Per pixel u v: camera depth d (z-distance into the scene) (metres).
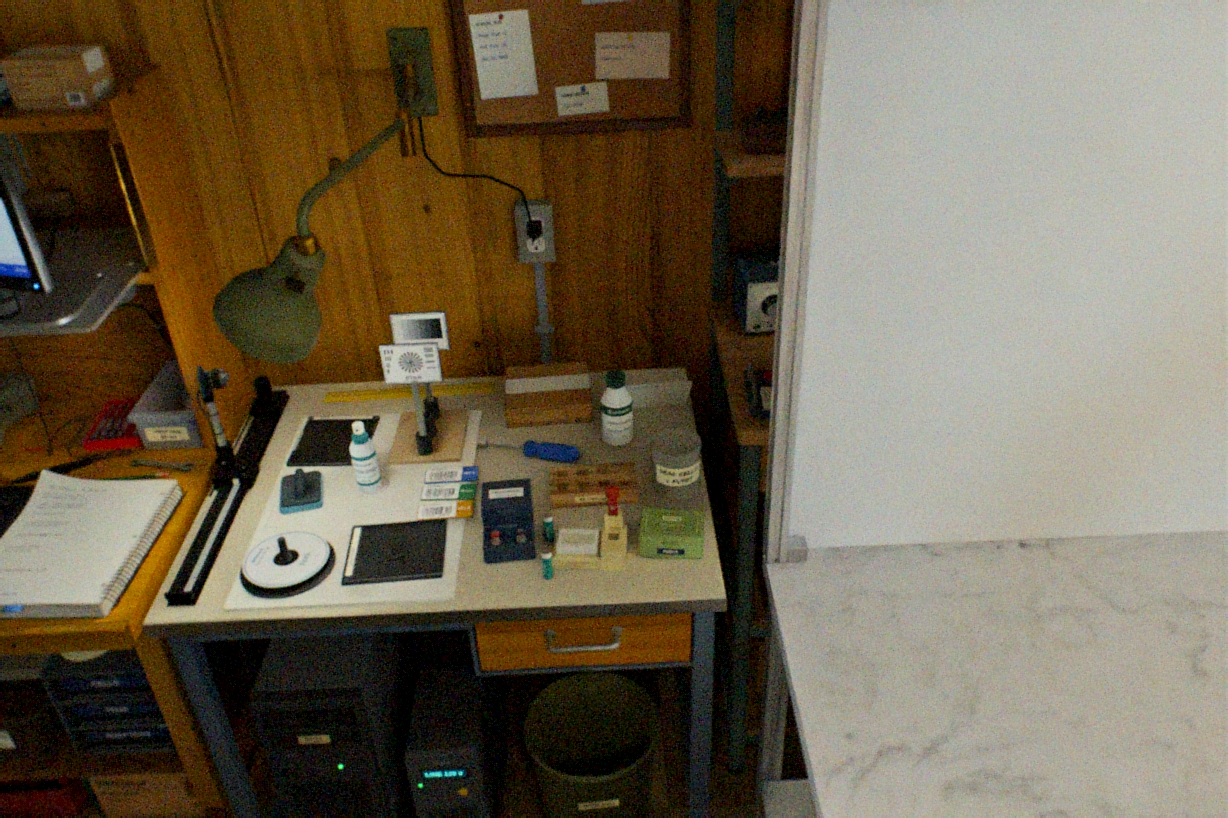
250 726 2.096
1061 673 1.297
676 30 1.718
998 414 1.392
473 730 1.702
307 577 1.410
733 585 1.901
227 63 1.741
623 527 1.458
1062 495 1.472
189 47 1.721
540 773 1.779
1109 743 1.204
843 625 1.382
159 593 1.429
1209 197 1.227
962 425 1.401
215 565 1.476
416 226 1.907
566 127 1.796
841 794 1.159
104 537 1.480
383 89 1.768
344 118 1.796
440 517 1.536
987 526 1.501
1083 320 1.315
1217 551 1.479
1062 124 1.174
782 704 1.635
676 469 1.528
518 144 1.827
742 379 1.686
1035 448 1.425
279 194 1.866
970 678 1.295
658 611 1.390
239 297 1.206
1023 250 1.260
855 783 1.170
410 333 1.669
